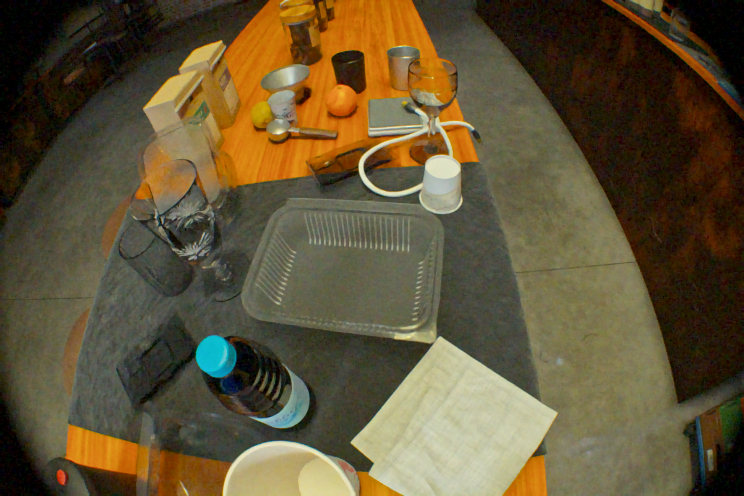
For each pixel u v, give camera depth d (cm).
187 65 49.7
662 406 100.3
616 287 132.1
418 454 29.7
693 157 87.6
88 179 220.4
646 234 127.5
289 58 78.2
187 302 41.3
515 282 39.0
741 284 68.2
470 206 45.4
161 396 34.5
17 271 176.1
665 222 112.2
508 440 29.2
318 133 55.4
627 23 101.6
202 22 437.8
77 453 29.9
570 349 120.8
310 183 50.4
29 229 202.2
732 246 72.4
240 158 56.3
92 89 344.7
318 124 59.1
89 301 152.6
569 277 137.5
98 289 43.7
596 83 145.7
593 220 152.5
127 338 38.9
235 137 60.2
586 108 163.2
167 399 34.3
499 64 242.4
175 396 34.5
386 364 35.3
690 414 94.6
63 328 144.1
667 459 87.6
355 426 32.1
